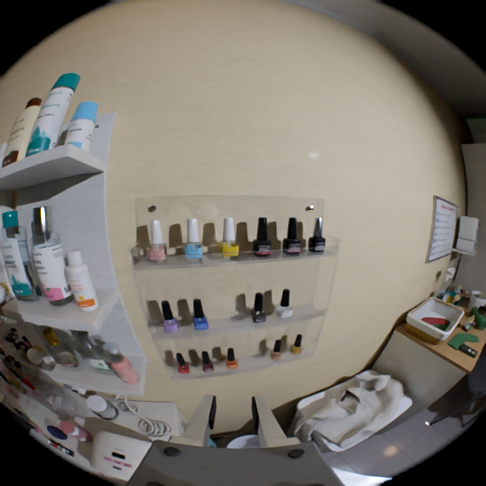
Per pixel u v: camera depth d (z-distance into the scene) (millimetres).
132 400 353
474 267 667
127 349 304
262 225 293
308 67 272
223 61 229
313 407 469
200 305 298
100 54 130
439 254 597
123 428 212
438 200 507
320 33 231
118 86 193
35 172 131
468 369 175
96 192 234
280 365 448
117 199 258
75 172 193
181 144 265
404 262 503
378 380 487
